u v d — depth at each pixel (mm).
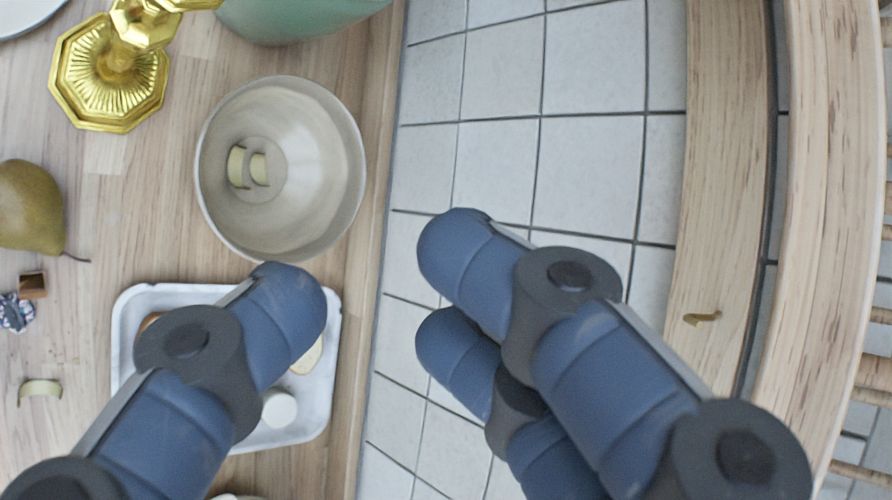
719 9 260
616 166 353
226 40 484
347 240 614
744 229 254
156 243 467
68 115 392
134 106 414
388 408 569
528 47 422
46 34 370
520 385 76
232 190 504
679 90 307
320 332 88
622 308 57
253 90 450
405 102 565
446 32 510
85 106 385
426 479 508
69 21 382
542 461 65
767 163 247
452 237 76
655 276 323
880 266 192
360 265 589
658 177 323
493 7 456
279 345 78
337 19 399
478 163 471
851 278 81
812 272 90
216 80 484
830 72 84
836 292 84
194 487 57
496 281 68
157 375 64
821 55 86
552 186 402
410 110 557
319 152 539
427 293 524
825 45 85
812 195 90
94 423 58
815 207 90
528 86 423
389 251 578
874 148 76
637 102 337
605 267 65
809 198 91
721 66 263
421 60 543
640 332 53
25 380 392
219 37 478
